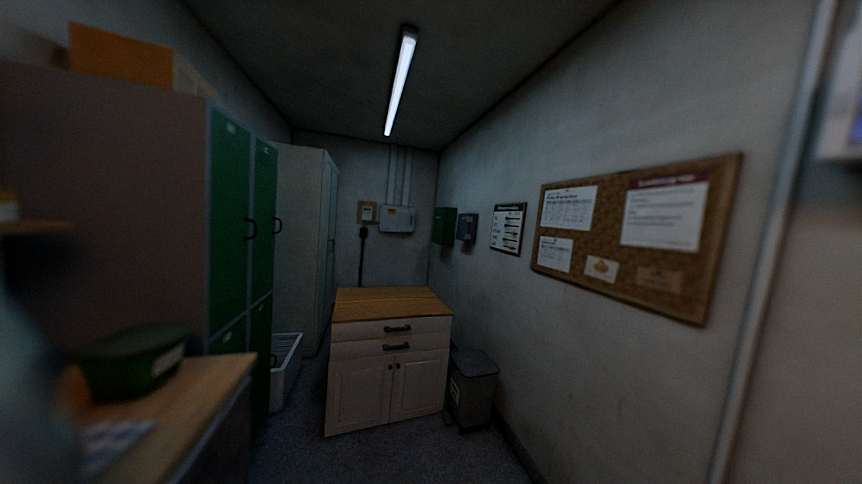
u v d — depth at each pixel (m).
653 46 0.824
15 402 0.084
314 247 1.982
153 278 0.720
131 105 0.662
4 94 0.595
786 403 0.522
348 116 2.330
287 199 1.885
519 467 1.285
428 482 1.175
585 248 1.004
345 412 1.384
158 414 0.531
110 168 0.665
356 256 3.147
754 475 0.557
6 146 0.606
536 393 1.241
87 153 0.649
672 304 0.711
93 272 0.680
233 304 0.933
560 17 1.048
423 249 3.396
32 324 0.658
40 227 0.542
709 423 0.633
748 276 0.586
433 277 3.194
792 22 0.549
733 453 0.589
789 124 0.544
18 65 0.595
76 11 0.742
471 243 2.126
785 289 0.534
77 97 0.631
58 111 0.624
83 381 0.605
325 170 1.956
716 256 0.630
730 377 0.603
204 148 0.718
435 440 1.401
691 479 0.658
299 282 1.981
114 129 0.658
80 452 0.316
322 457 1.251
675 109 0.752
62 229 0.581
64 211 0.649
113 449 0.435
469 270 2.127
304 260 1.972
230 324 0.922
